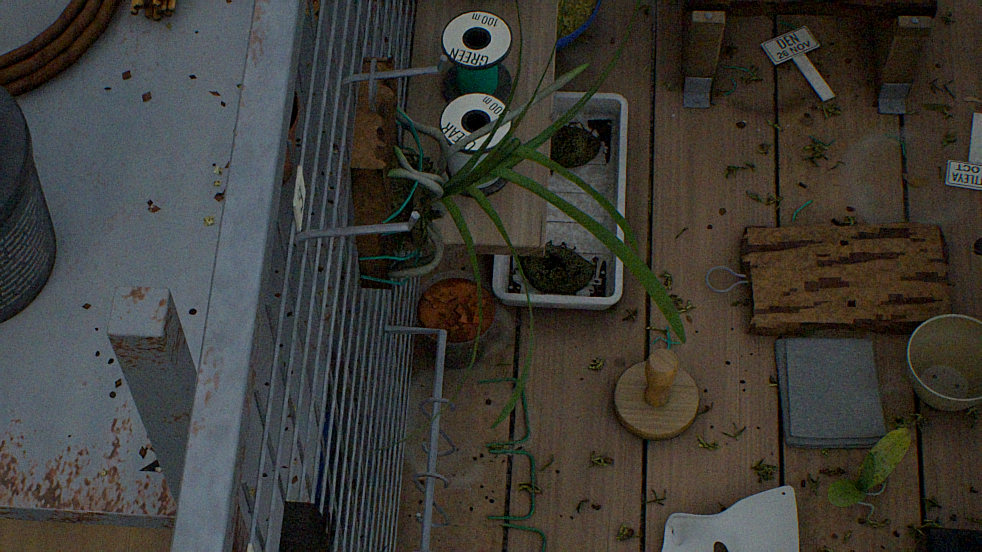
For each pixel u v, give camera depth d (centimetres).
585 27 199.4
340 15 121.3
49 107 135.4
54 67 135.1
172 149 132.5
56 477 120.6
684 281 190.5
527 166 155.3
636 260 117.8
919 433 180.4
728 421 182.4
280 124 90.8
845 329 186.0
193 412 83.4
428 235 126.9
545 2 163.5
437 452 156.1
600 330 188.8
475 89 157.2
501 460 182.7
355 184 117.5
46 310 126.9
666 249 192.6
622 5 208.7
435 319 182.5
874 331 185.4
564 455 182.4
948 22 202.9
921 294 184.8
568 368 187.0
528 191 154.1
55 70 135.3
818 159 196.2
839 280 186.6
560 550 177.6
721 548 176.0
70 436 121.8
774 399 183.0
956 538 165.7
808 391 181.5
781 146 197.4
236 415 83.2
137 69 136.3
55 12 139.7
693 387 182.6
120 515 119.1
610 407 184.4
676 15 207.2
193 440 82.8
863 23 204.2
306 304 173.9
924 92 198.9
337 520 123.6
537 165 155.3
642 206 195.5
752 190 195.1
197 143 132.5
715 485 179.2
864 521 175.7
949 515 175.4
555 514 179.4
